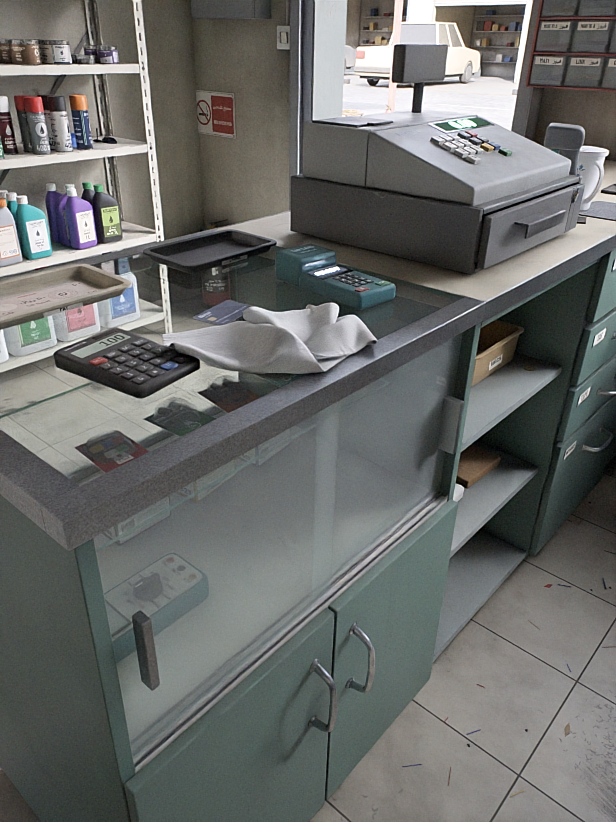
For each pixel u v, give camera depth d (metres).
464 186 1.048
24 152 2.561
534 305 1.509
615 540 1.964
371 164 1.147
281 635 0.923
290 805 1.085
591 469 1.946
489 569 1.717
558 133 1.351
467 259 1.077
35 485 0.568
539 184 1.213
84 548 0.580
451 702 1.475
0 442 0.627
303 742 1.039
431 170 1.076
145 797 0.755
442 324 0.906
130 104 3.068
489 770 1.341
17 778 1.179
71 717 0.782
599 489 2.186
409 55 1.293
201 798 0.853
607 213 1.492
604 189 1.722
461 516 1.478
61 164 2.918
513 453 1.692
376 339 0.826
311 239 1.279
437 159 1.098
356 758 1.252
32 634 0.765
